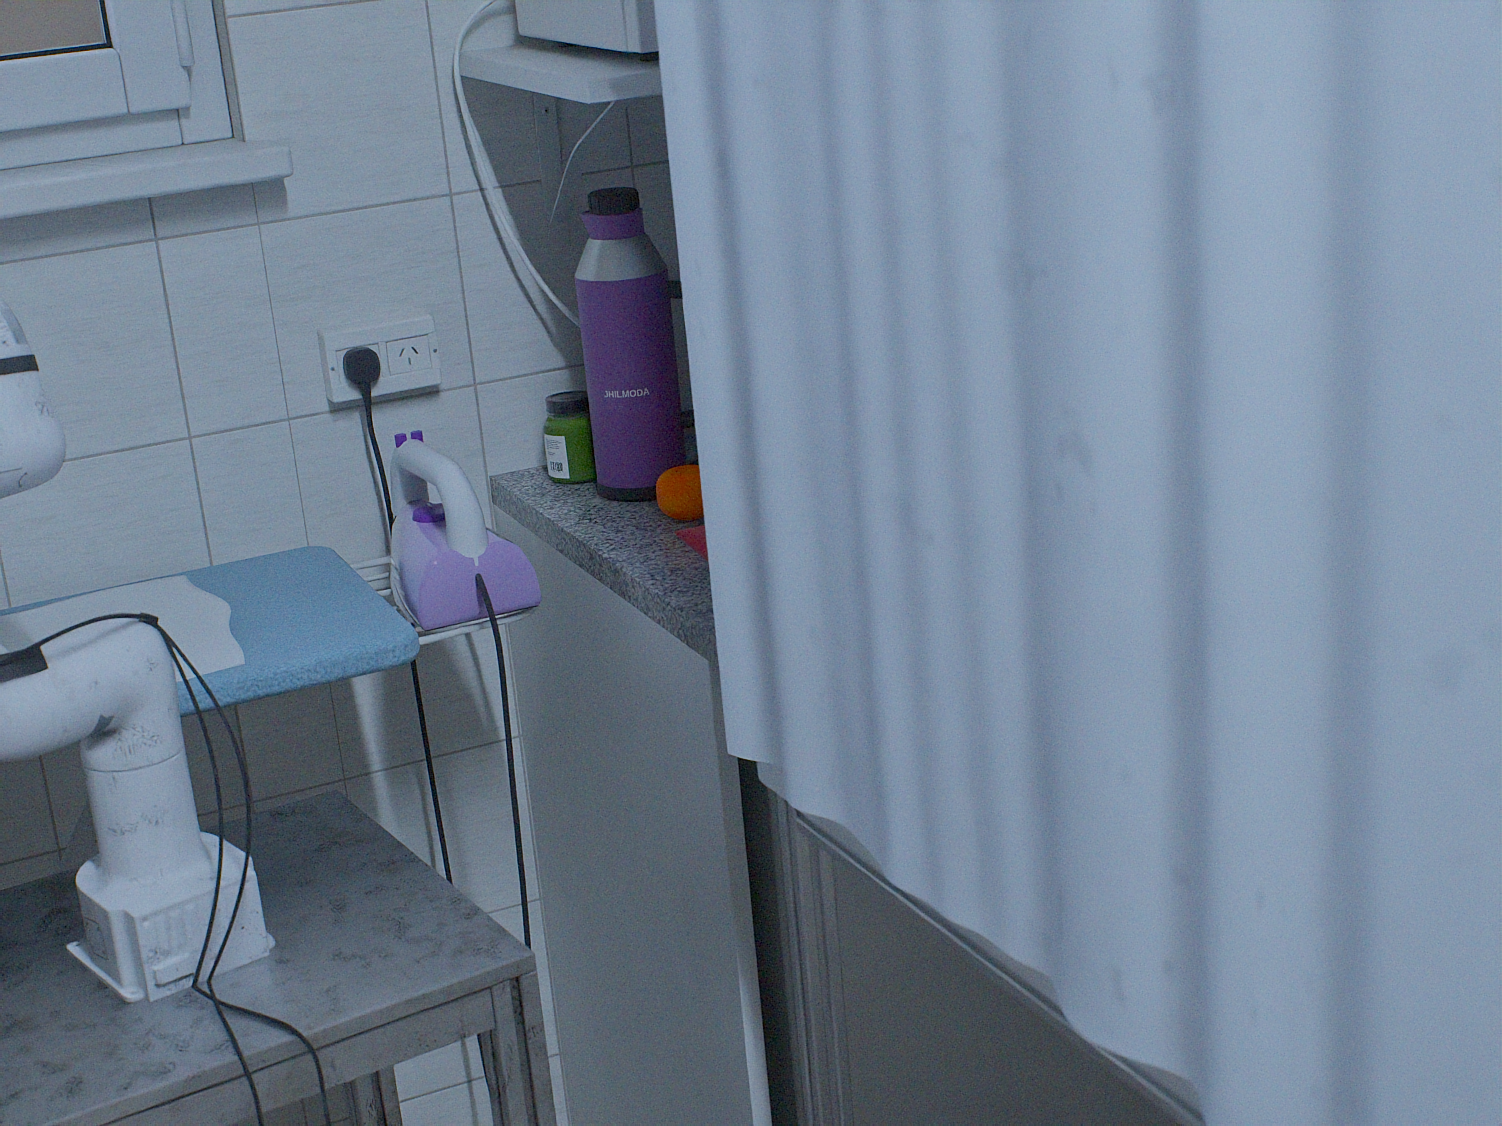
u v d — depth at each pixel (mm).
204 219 2228
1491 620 975
